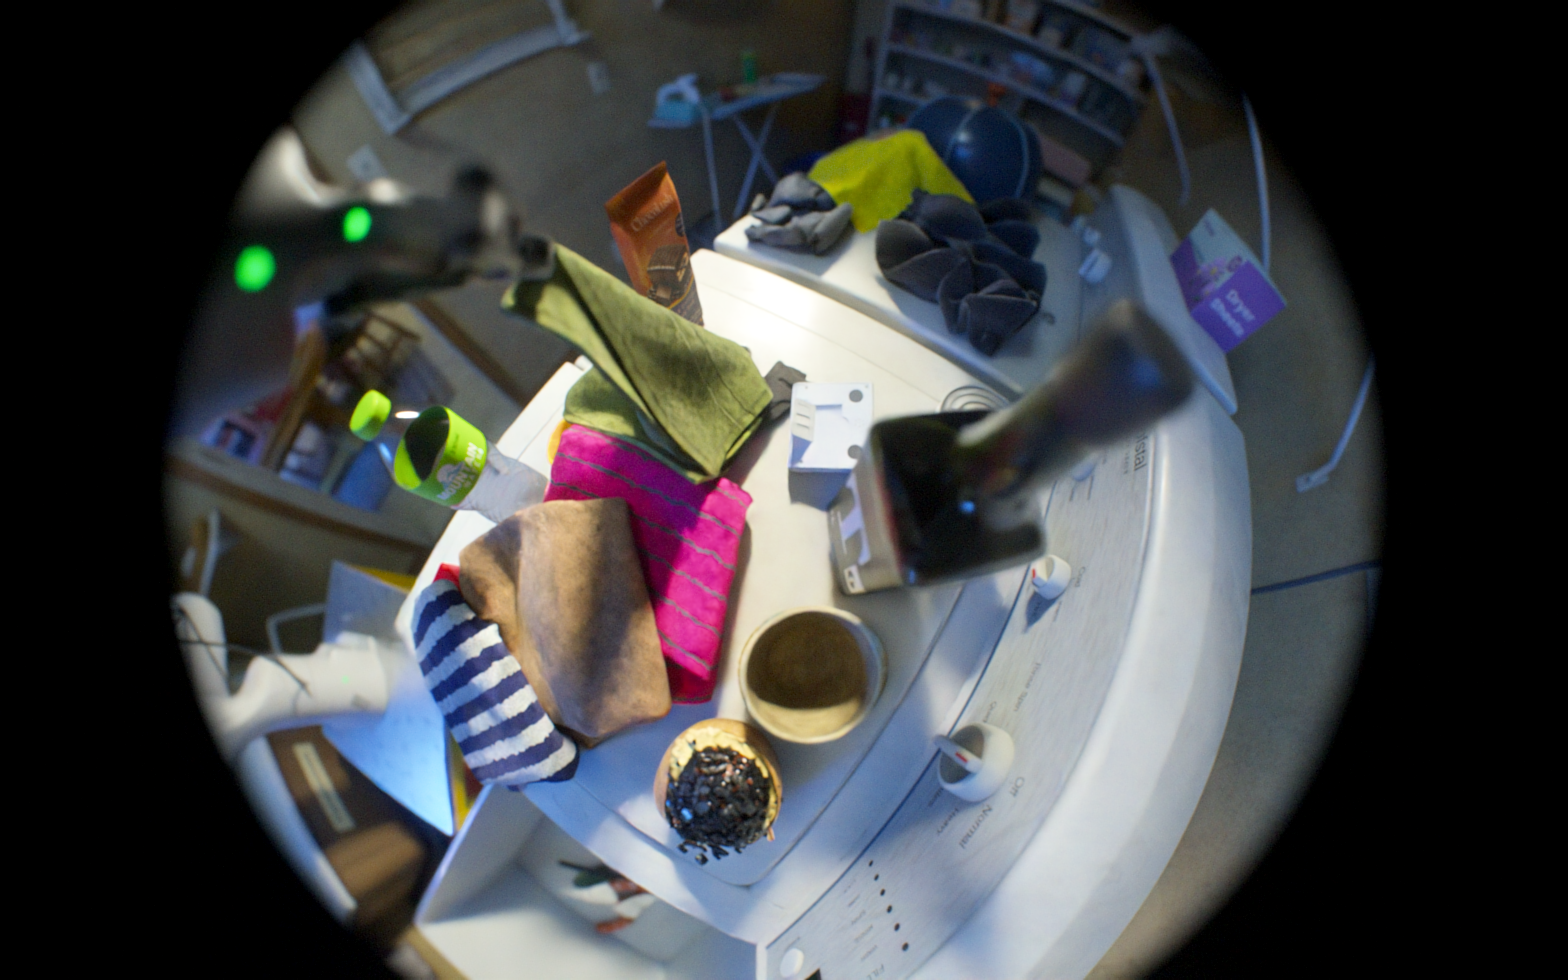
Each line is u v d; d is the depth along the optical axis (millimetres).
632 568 248
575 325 156
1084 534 224
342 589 384
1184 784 80
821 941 138
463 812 308
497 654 214
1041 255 488
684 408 265
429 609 197
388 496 1280
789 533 308
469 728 201
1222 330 181
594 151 876
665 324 230
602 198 1059
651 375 228
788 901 201
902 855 168
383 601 386
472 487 202
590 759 240
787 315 405
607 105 761
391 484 1296
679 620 246
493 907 276
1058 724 145
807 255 447
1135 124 649
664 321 229
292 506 507
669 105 816
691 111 803
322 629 680
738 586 294
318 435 1440
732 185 1589
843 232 470
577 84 618
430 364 1554
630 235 207
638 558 258
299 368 670
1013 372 385
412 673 353
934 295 401
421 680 351
